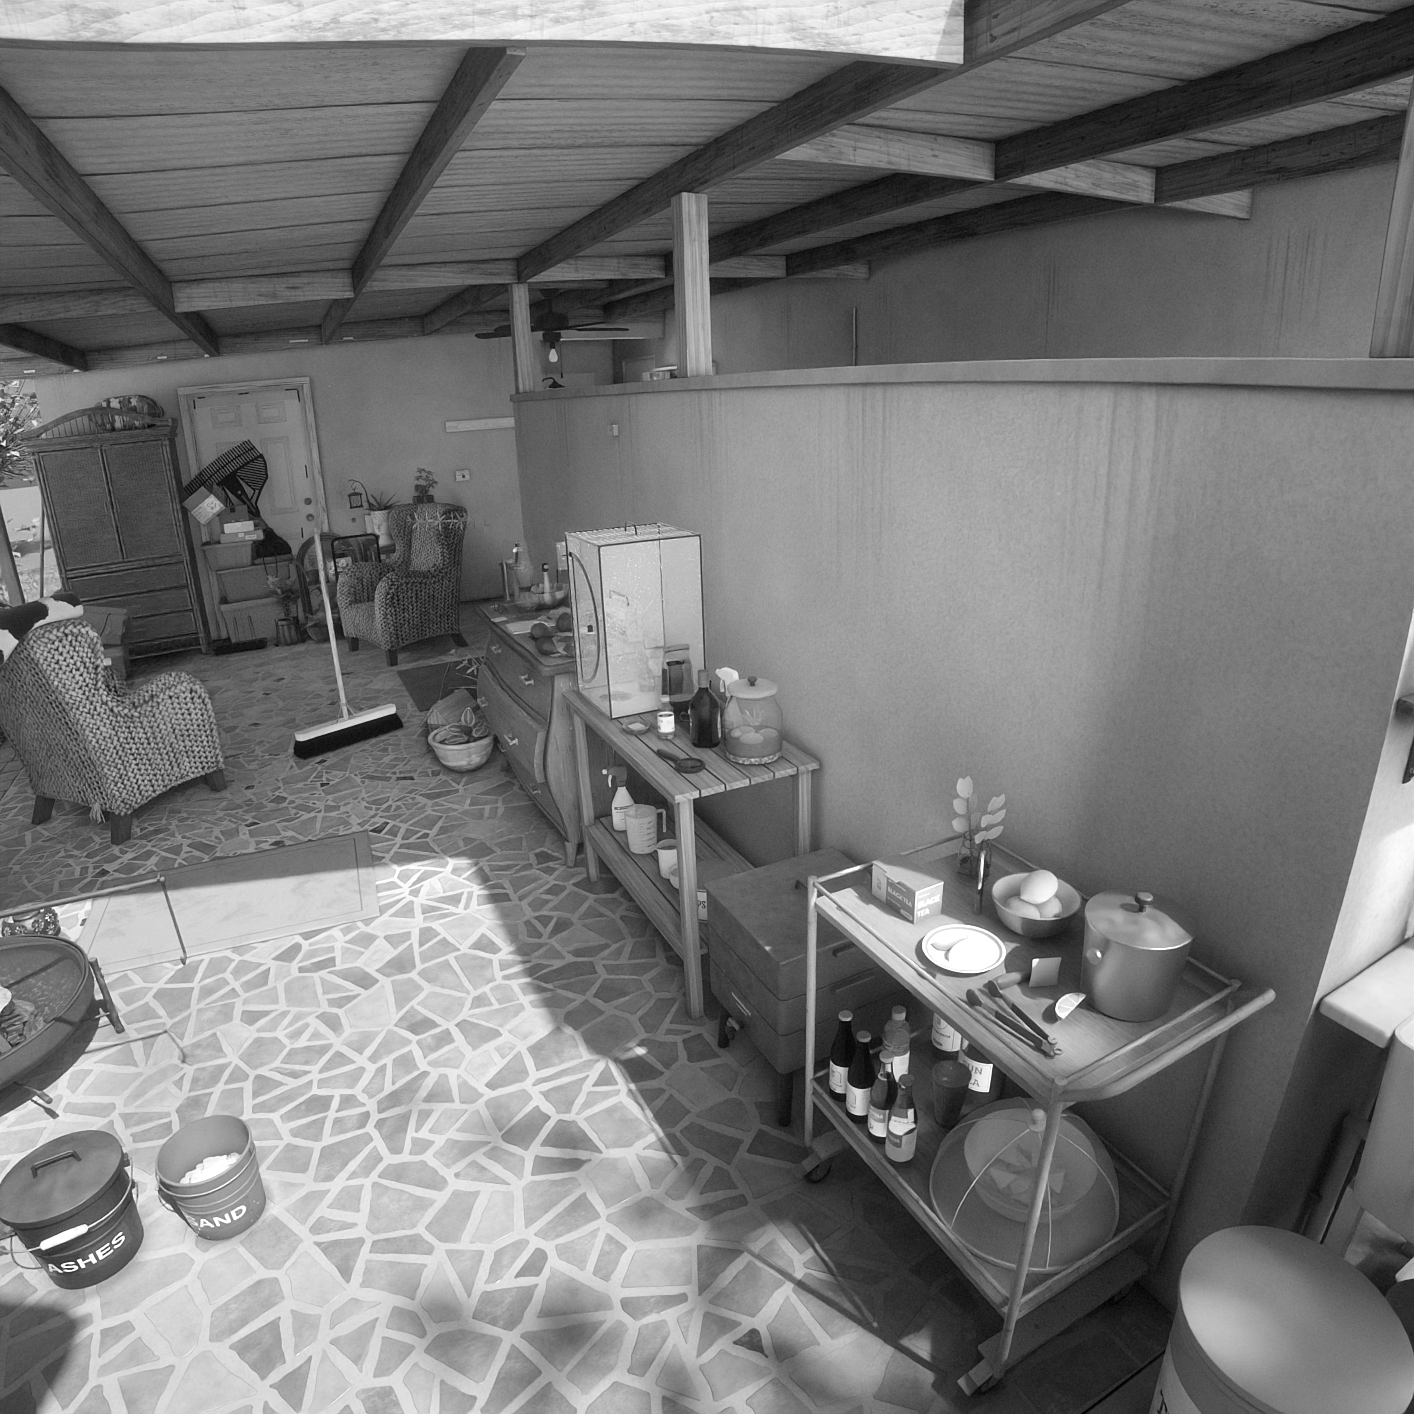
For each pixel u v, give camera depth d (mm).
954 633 1915
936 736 2040
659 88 1958
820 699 2471
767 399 2413
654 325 8172
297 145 2066
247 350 6605
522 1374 1578
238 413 6799
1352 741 1167
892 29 1493
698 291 2776
